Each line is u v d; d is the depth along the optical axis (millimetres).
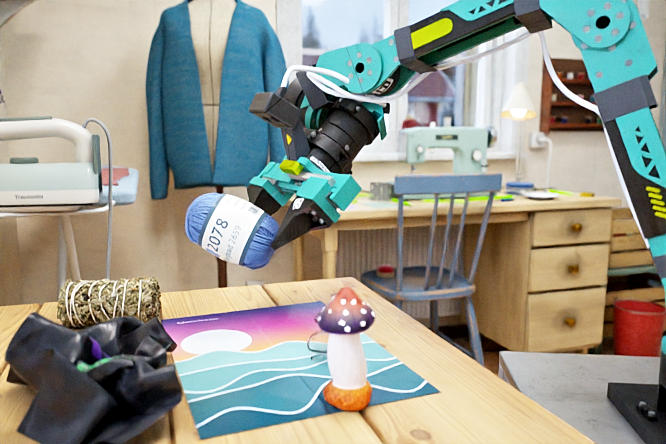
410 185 1810
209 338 628
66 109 2089
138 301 661
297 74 666
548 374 663
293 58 2424
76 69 2080
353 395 463
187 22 1860
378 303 761
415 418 453
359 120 656
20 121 934
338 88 643
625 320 2330
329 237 1863
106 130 977
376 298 784
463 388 506
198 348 599
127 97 2148
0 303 1808
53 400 409
